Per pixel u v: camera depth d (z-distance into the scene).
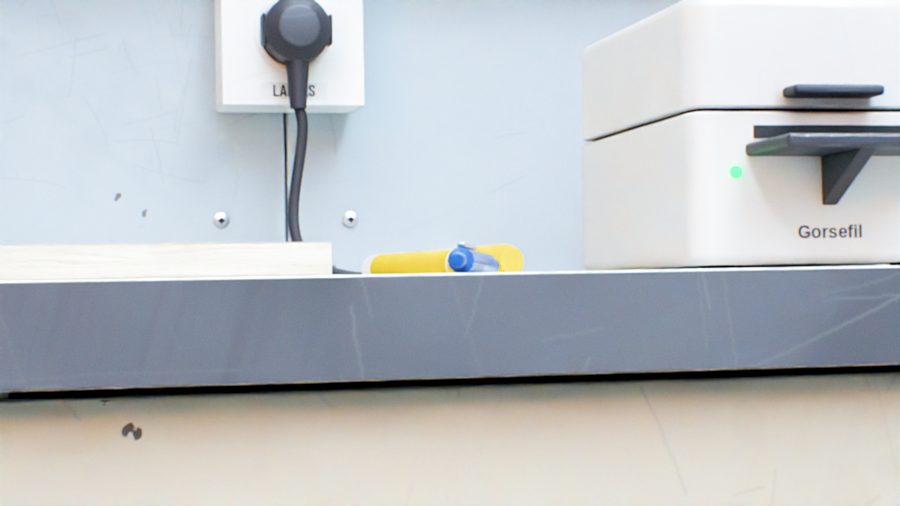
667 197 0.790
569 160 1.099
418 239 1.076
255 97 1.010
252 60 1.010
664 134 0.793
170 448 0.584
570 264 1.098
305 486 0.594
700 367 0.605
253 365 0.569
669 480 0.624
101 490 0.579
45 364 0.554
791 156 0.769
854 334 0.618
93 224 1.031
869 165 0.778
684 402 0.626
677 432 0.625
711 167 0.761
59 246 0.618
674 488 0.624
